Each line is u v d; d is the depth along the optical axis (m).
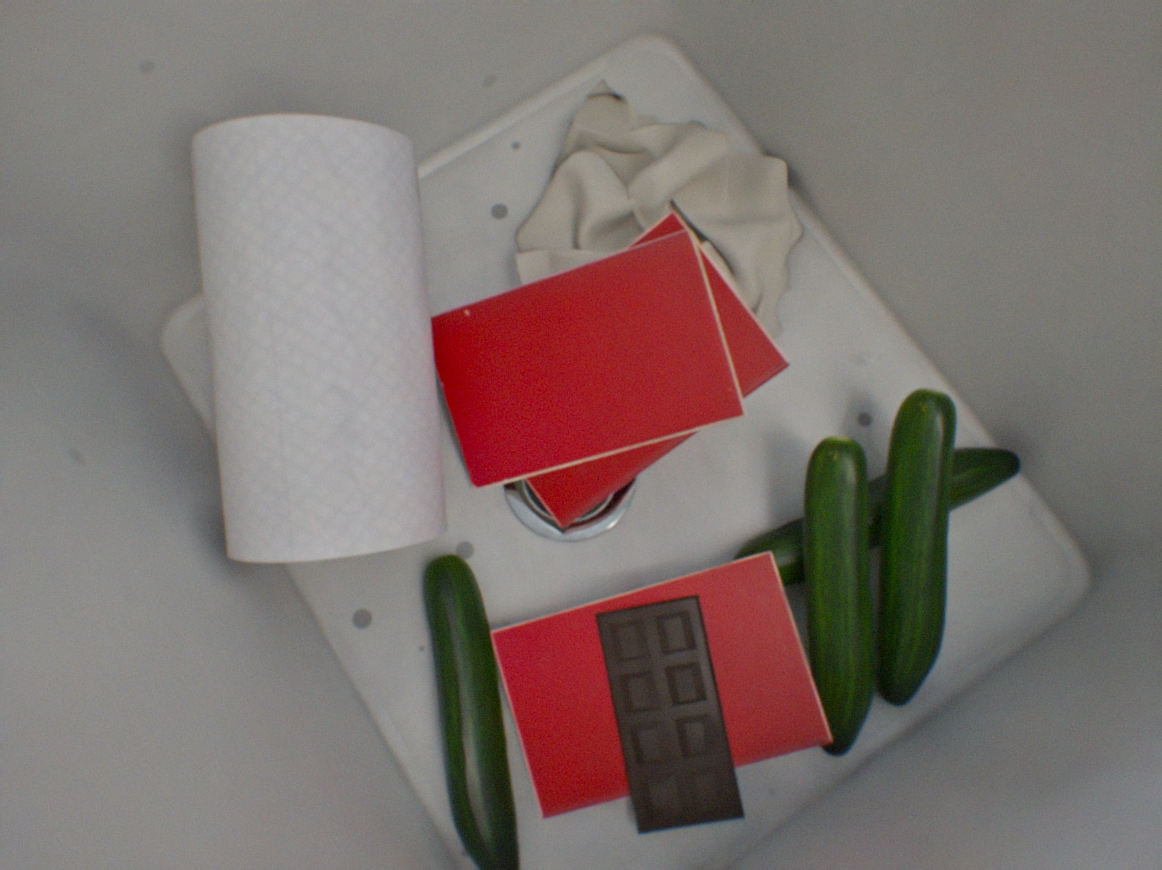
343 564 0.545
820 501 0.473
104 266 0.511
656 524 0.548
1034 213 0.413
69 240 0.480
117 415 0.458
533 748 0.497
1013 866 0.333
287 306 0.423
